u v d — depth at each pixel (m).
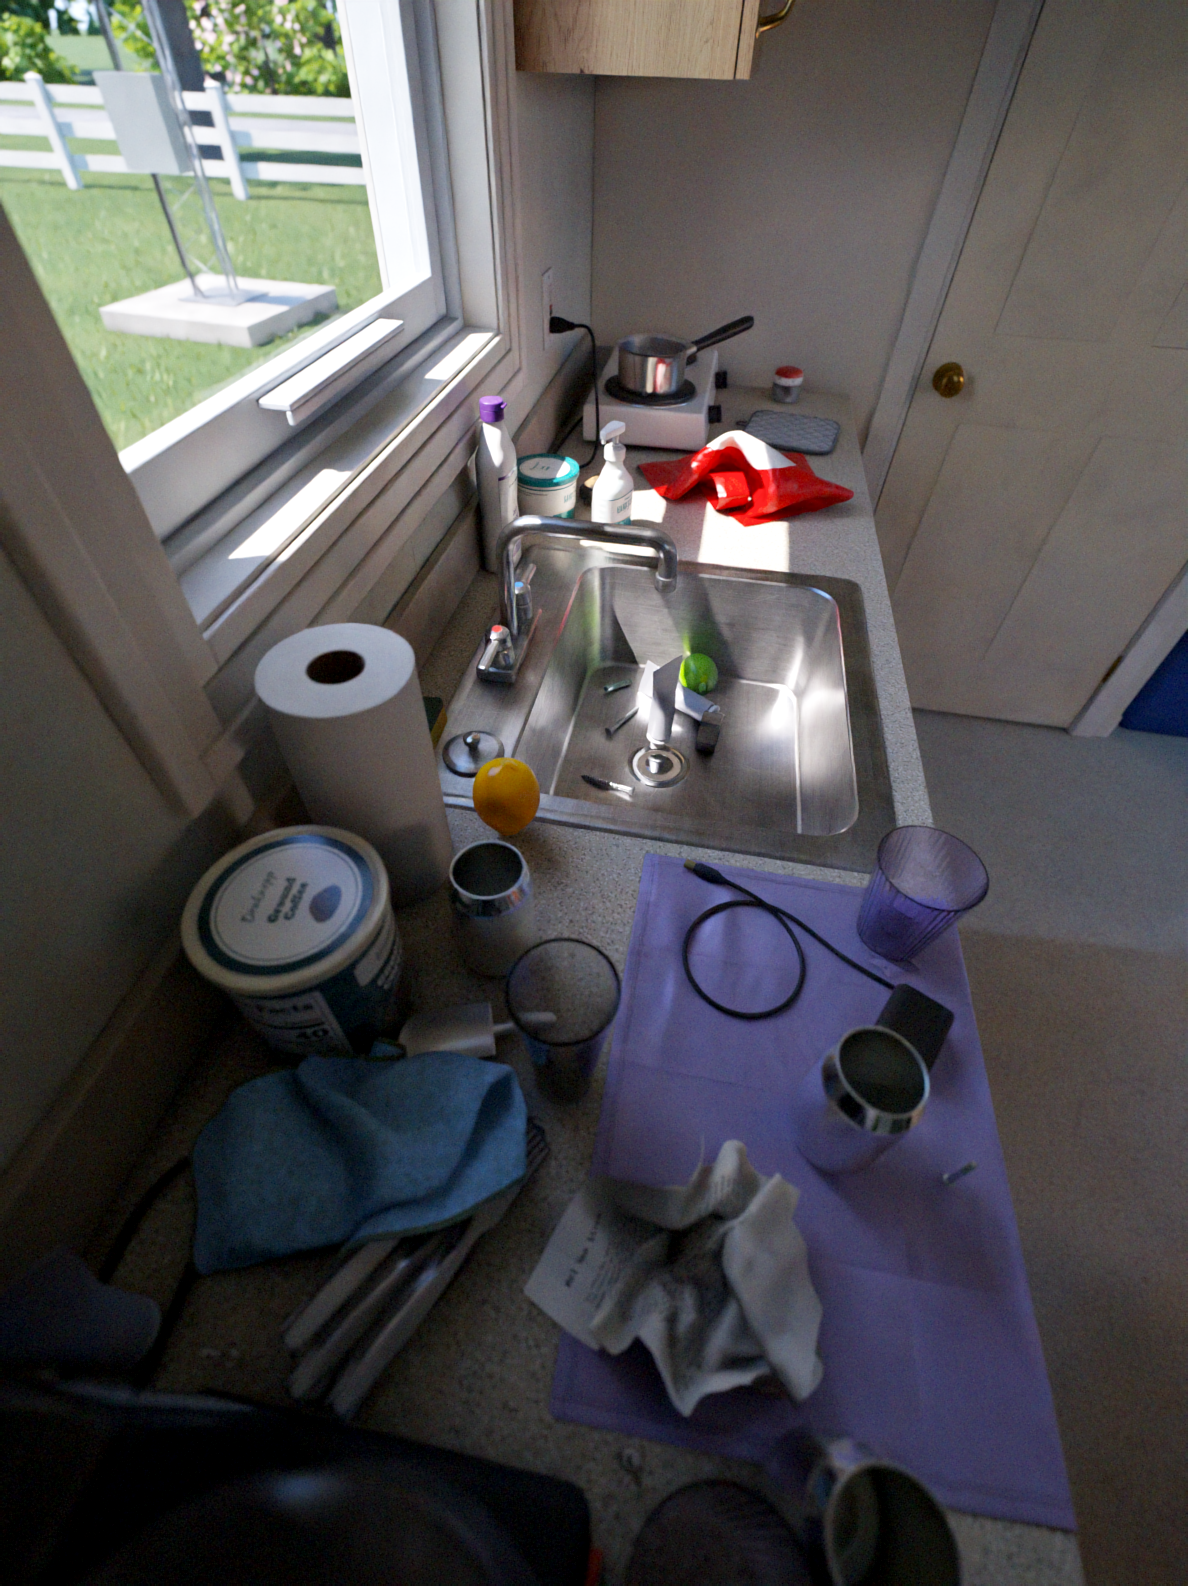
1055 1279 1.213
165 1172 0.480
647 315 1.596
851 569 1.062
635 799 0.957
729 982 0.586
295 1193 0.451
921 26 1.213
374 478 0.692
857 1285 0.445
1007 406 1.597
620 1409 0.402
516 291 1.026
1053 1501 0.379
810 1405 0.405
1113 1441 1.072
